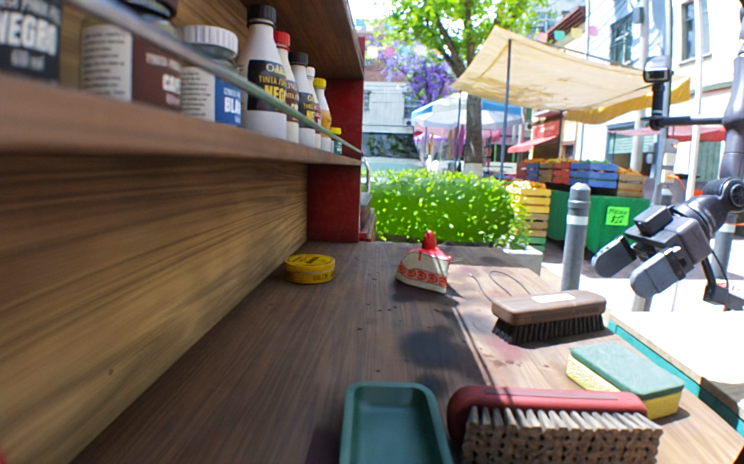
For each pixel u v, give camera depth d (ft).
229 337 1.458
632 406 0.813
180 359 1.267
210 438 0.896
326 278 2.194
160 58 0.597
